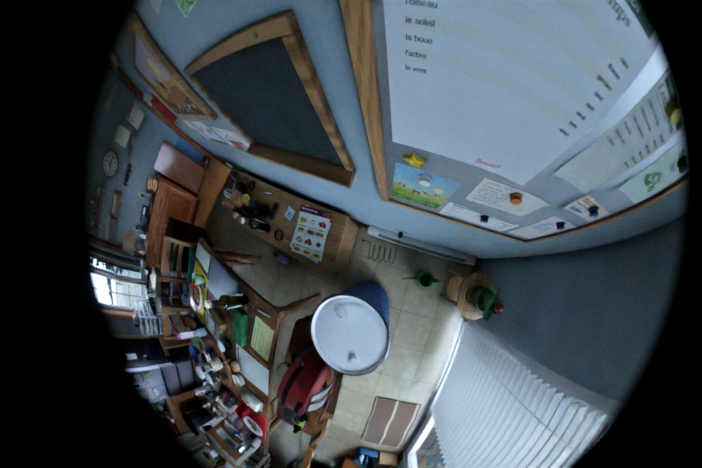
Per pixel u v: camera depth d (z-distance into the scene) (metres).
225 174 1.770
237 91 0.223
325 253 1.025
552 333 0.358
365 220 1.219
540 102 0.102
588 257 0.316
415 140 0.228
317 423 0.426
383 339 0.663
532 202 0.246
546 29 0.053
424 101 0.164
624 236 0.150
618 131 0.054
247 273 1.399
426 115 0.180
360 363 0.626
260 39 0.118
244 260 1.440
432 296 1.318
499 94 0.120
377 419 0.931
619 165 0.073
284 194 1.149
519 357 0.470
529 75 0.089
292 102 0.231
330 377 0.774
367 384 1.085
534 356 0.387
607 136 0.069
